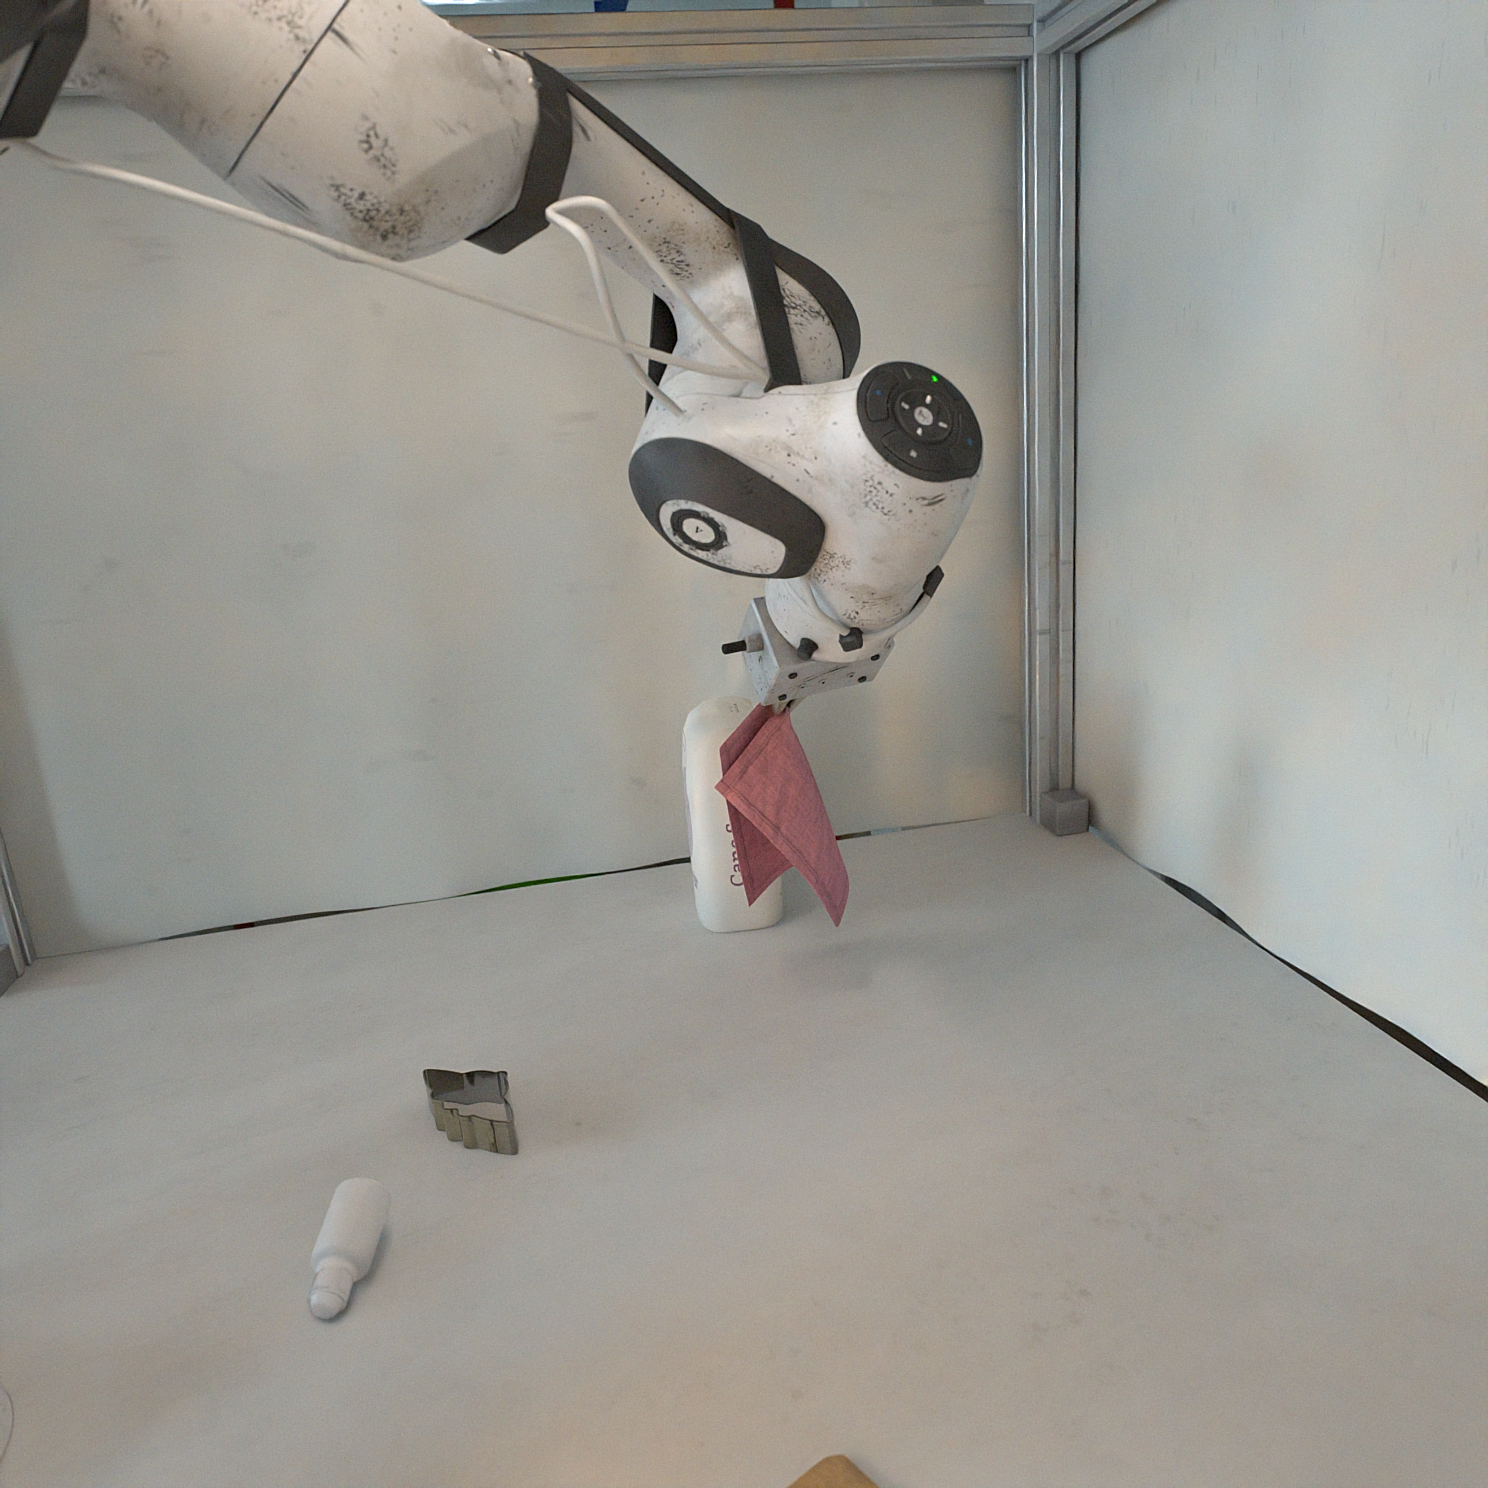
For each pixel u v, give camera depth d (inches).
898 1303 23.29
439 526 41.94
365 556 41.46
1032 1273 23.80
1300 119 30.31
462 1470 20.34
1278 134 31.36
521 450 41.83
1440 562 27.97
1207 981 34.61
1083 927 38.66
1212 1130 27.82
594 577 43.44
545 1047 33.91
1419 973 30.52
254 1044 35.41
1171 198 36.34
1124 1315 22.54
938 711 47.70
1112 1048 31.55
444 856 44.94
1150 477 39.53
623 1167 28.20
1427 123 26.43
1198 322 35.94
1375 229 28.25
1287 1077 29.65
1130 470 41.09
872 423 21.74
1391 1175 25.80
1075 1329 22.31
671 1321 23.30
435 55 18.76
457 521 42.10
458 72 19.11
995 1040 32.39
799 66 39.41
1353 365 29.51
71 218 37.23
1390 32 27.04
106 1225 27.60
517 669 44.00
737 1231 25.70
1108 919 39.09
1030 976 35.74
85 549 39.77
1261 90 31.84
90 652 40.61
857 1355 22.11
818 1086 30.89
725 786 32.98
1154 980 34.91
